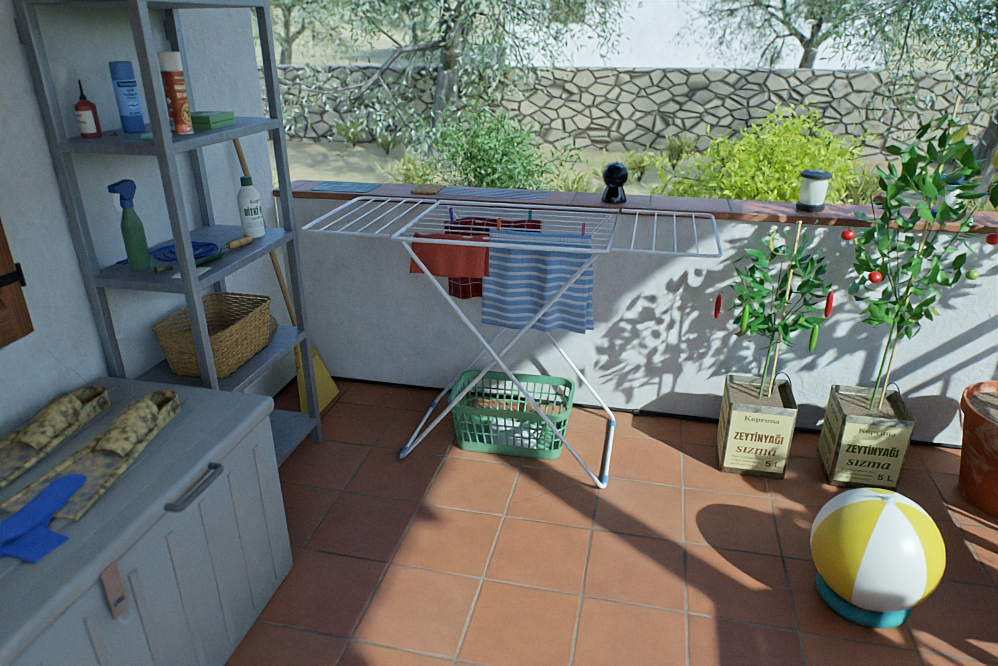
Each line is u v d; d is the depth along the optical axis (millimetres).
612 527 2287
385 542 2226
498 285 2341
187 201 2400
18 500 1458
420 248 2285
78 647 1294
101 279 1956
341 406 3029
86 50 1920
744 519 2320
